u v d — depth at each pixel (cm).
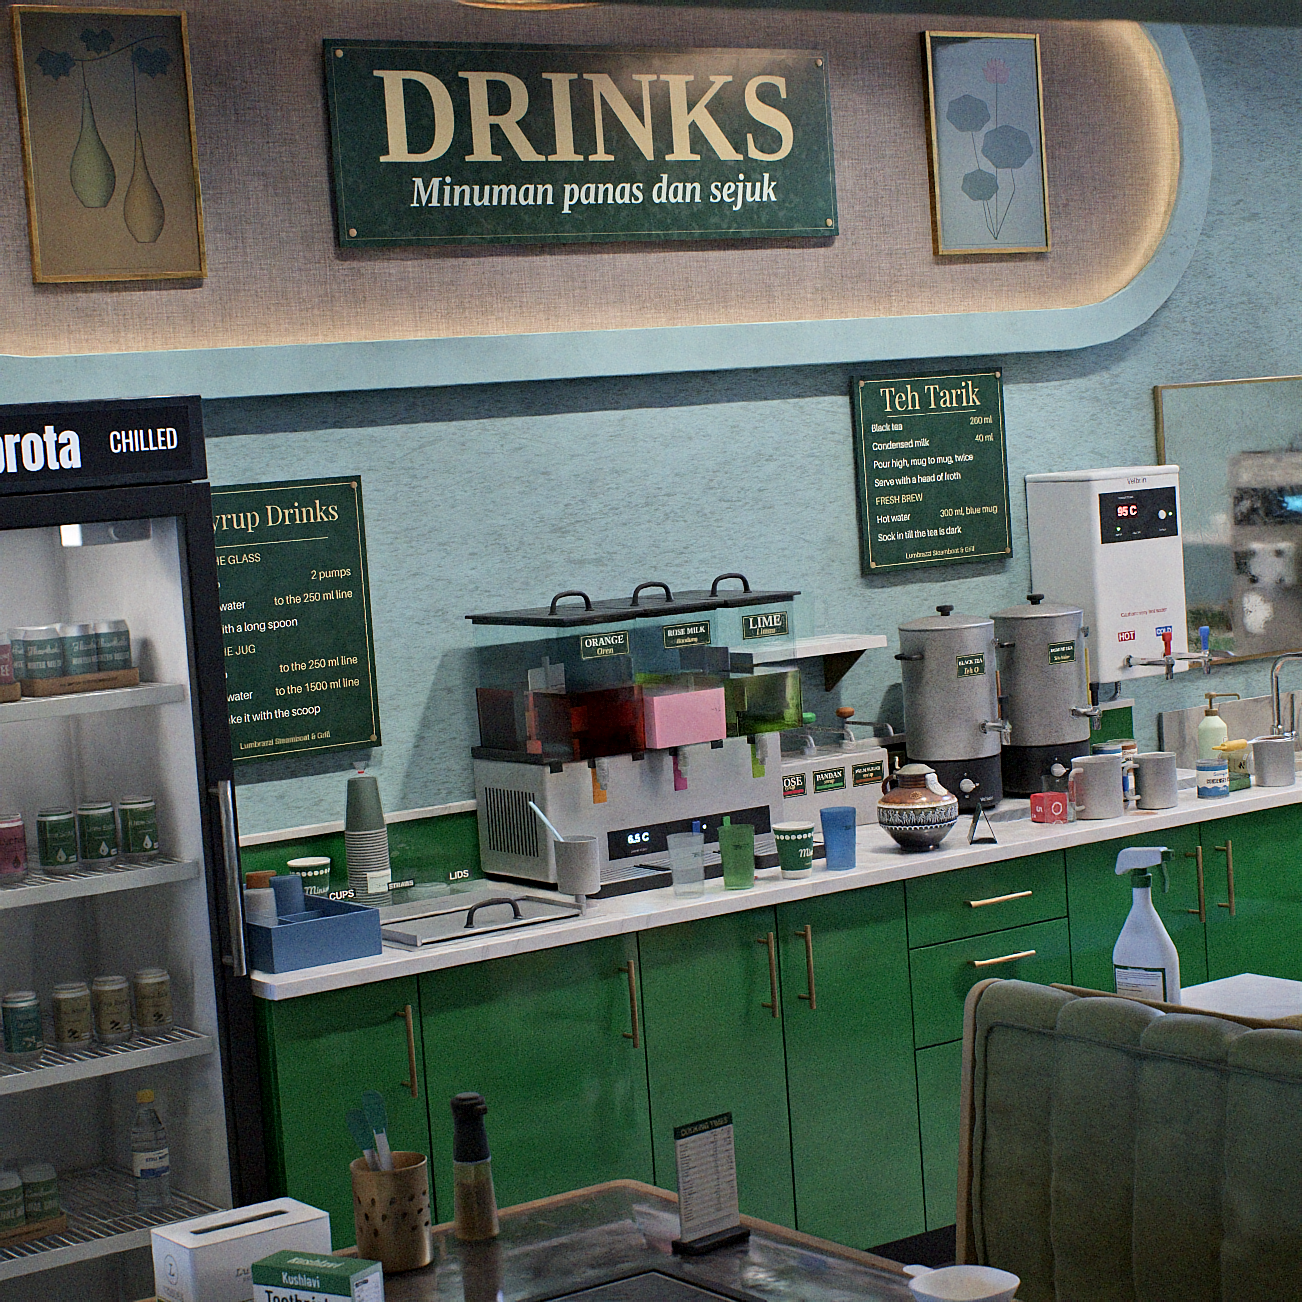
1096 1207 415.8
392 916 547.0
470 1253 372.2
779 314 644.2
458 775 599.0
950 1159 593.2
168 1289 352.7
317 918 535.7
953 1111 593.3
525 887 585.6
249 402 568.7
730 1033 559.3
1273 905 647.3
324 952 513.9
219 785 490.5
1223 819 637.2
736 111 632.5
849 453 657.4
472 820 598.9
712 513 635.3
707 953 555.6
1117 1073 413.4
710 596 598.1
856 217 656.3
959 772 643.2
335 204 578.2
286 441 573.6
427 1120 521.0
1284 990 455.5
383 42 580.6
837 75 652.0
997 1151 433.7
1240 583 729.5
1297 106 740.3
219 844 496.5
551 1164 535.8
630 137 616.3
